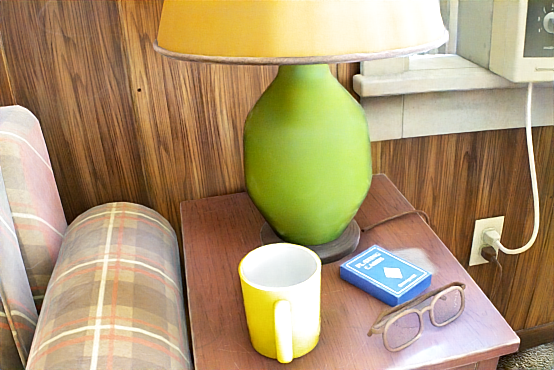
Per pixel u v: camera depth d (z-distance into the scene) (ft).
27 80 2.461
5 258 1.925
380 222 2.548
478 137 3.186
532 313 4.189
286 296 1.666
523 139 3.259
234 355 1.868
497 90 2.980
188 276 2.283
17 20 2.288
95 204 2.914
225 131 2.852
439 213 3.437
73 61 2.470
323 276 2.233
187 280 2.262
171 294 2.212
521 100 3.046
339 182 2.055
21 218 2.136
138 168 2.858
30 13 2.287
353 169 2.069
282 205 2.102
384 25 1.525
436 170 3.255
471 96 2.970
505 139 3.233
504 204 3.511
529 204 3.565
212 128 2.827
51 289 2.157
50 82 2.497
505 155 3.298
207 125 2.812
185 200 3.022
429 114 2.983
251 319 1.782
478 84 2.830
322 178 2.025
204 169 2.945
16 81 2.449
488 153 3.264
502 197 3.475
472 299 2.048
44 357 1.743
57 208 2.520
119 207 2.597
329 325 1.976
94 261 2.179
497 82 2.844
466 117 3.040
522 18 2.423
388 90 2.753
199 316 2.056
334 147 1.981
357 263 2.184
